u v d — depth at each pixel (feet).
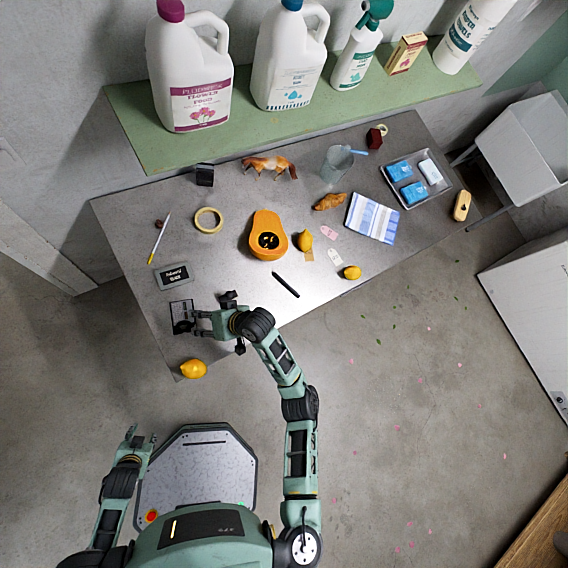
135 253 3.760
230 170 4.436
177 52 2.092
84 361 5.720
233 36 2.837
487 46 5.268
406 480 6.913
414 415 7.380
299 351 6.964
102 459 5.421
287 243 4.116
